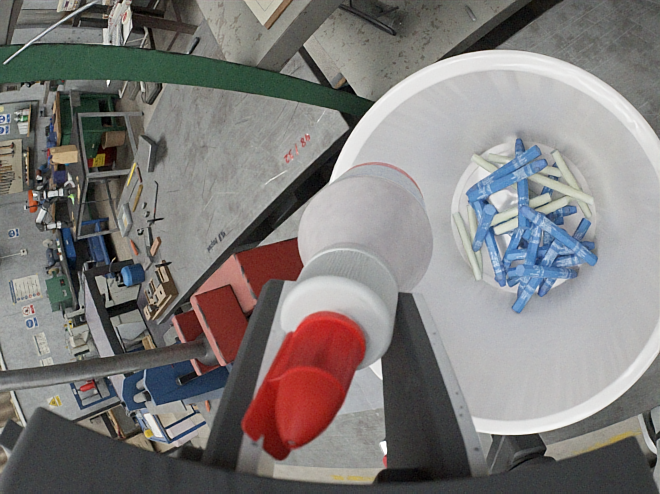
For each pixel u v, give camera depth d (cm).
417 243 9.8
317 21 28.0
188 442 394.2
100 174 229.6
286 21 27.1
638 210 17.6
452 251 45.0
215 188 80.3
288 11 26.7
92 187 456.4
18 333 291.4
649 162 12.6
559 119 22.4
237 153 72.7
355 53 53.3
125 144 330.0
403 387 6.6
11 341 278.8
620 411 32.8
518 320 35.1
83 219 432.1
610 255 26.1
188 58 24.4
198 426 215.1
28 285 328.0
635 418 86.4
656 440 35.4
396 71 49.6
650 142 11.9
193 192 87.4
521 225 33.9
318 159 60.2
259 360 6.0
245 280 34.4
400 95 21.2
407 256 9.3
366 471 189.1
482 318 36.4
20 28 155.9
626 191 19.3
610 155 19.1
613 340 18.5
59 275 370.8
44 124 285.0
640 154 13.4
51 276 360.6
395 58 49.2
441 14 42.5
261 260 36.8
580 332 24.7
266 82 33.3
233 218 77.7
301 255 11.3
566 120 21.4
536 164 31.7
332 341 5.5
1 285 294.5
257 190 70.6
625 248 21.8
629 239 20.7
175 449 375.7
